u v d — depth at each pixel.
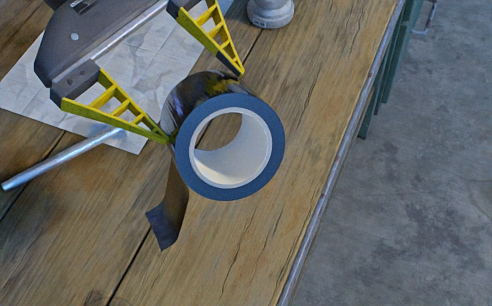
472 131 1.805
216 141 0.684
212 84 0.459
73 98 0.460
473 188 1.690
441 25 2.070
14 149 0.685
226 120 0.701
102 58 0.763
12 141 0.692
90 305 0.575
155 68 0.751
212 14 0.523
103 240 0.615
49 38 0.450
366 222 1.638
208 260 0.599
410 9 1.462
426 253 1.580
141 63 0.756
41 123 0.706
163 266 0.596
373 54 0.755
